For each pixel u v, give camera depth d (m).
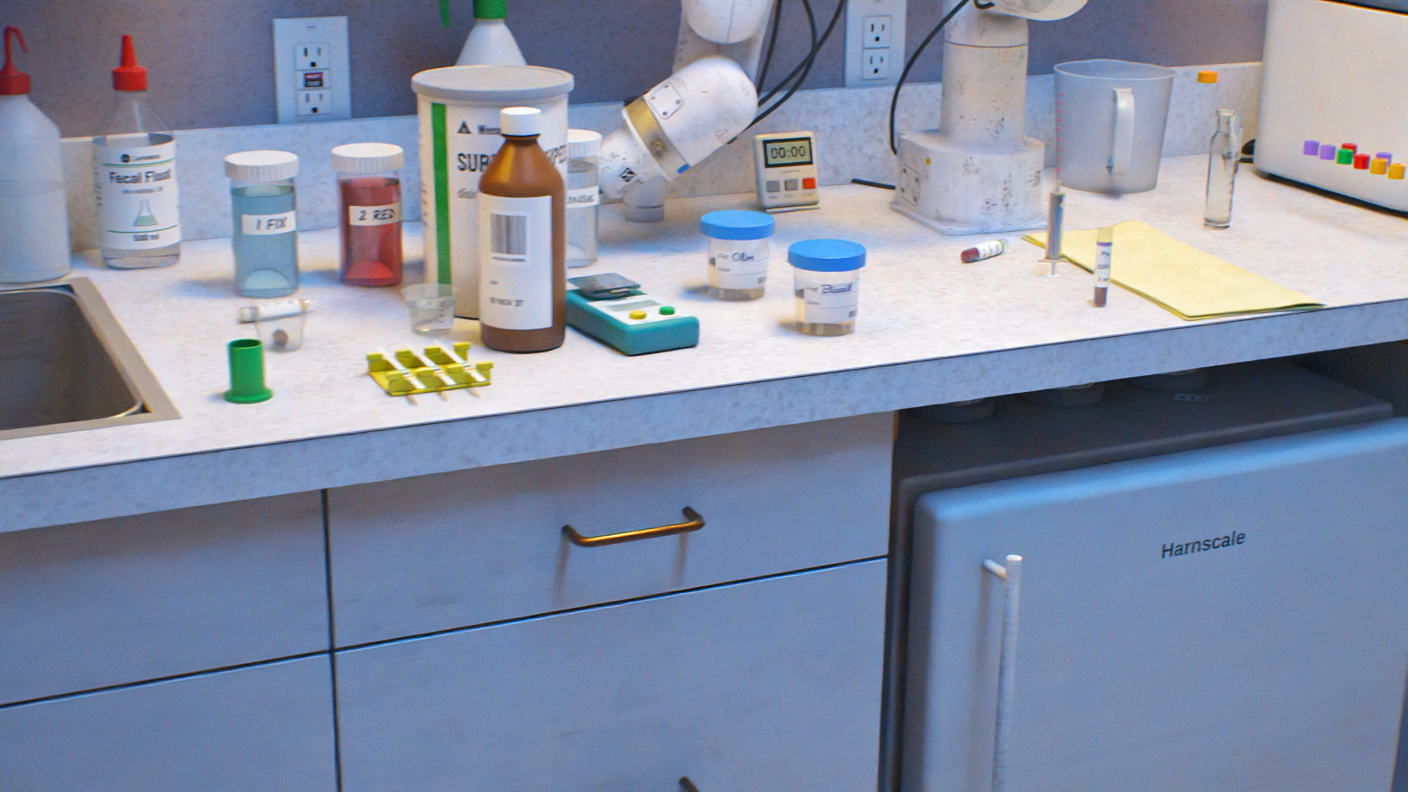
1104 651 1.727
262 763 1.428
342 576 1.414
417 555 1.433
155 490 1.318
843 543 1.586
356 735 1.453
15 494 1.280
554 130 1.606
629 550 1.506
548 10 1.971
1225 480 1.730
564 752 1.532
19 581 1.317
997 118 1.933
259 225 1.659
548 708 1.515
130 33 1.811
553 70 1.659
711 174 2.076
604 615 1.513
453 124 1.581
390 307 1.660
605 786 1.556
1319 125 2.109
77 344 1.684
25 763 1.354
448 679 1.472
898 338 1.594
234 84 1.863
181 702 1.389
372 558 1.419
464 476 1.431
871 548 1.599
